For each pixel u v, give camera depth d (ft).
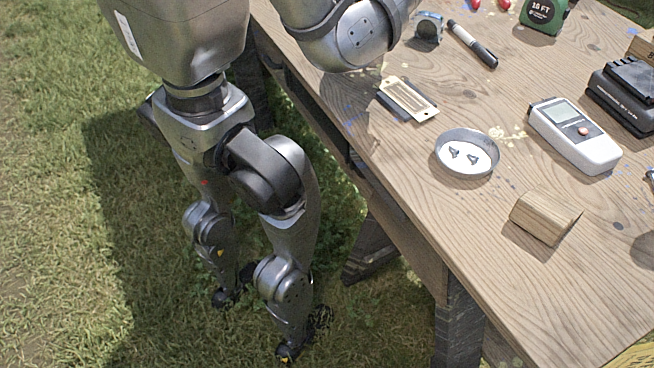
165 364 3.878
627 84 2.087
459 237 1.765
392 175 1.965
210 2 1.653
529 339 1.507
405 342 4.060
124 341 3.934
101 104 5.961
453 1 2.903
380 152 2.050
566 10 2.533
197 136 2.155
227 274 3.947
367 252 3.584
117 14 1.818
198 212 3.309
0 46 7.000
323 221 4.766
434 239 1.766
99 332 4.100
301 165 2.340
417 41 2.609
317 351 3.963
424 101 2.225
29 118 5.796
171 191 5.079
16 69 6.529
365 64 1.636
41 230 4.804
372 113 2.215
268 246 4.695
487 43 2.603
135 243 4.709
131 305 4.176
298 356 3.913
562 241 1.752
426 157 2.032
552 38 2.644
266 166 2.235
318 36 1.489
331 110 2.229
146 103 2.574
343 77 2.393
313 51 1.543
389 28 1.628
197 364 3.815
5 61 6.745
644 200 1.881
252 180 2.218
